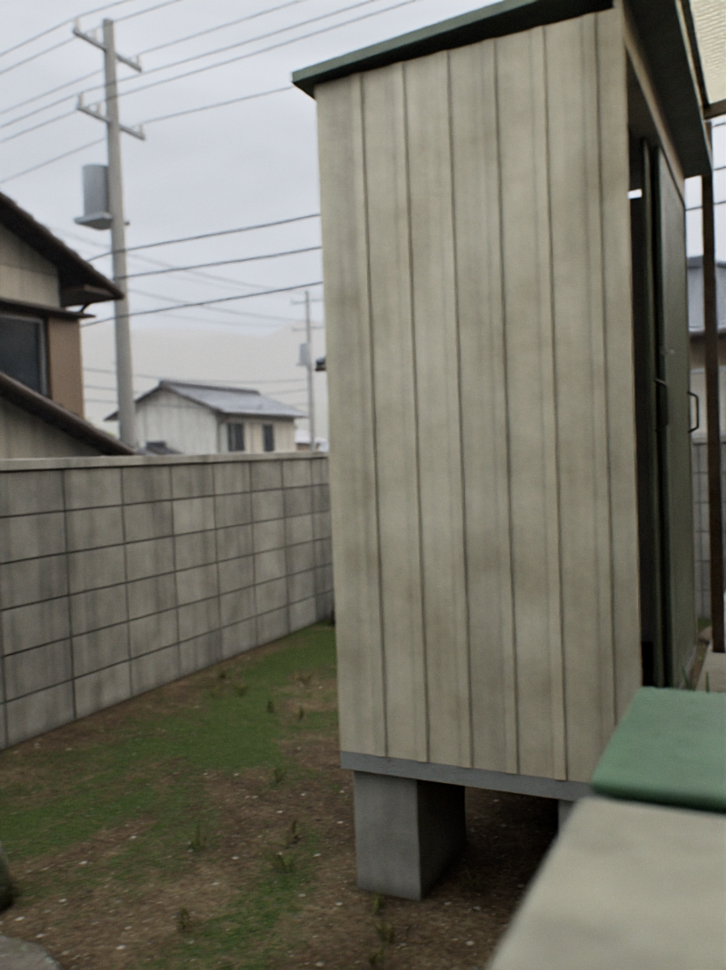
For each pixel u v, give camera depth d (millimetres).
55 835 2800
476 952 2059
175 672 4739
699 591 5822
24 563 3800
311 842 2679
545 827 2722
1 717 3671
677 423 2976
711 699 1120
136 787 3188
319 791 3084
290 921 2228
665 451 2685
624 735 994
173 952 2107
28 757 3562
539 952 573
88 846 2710
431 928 2170
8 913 2321
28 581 3818
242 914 2271
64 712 3996
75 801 3077
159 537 4648
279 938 2151
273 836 2731
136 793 3130
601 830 751
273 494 5706
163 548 4667
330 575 6416
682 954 565
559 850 717
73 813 2971
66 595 4029
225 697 4348
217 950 2109
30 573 3829
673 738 978
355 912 2259
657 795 849
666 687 2788
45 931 2224
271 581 5662
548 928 601
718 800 825
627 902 631
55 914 2307
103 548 4249
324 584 6328
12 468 3731
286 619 5826
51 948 2145
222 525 5171
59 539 3989
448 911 2247
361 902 2309
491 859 2523
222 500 5176
